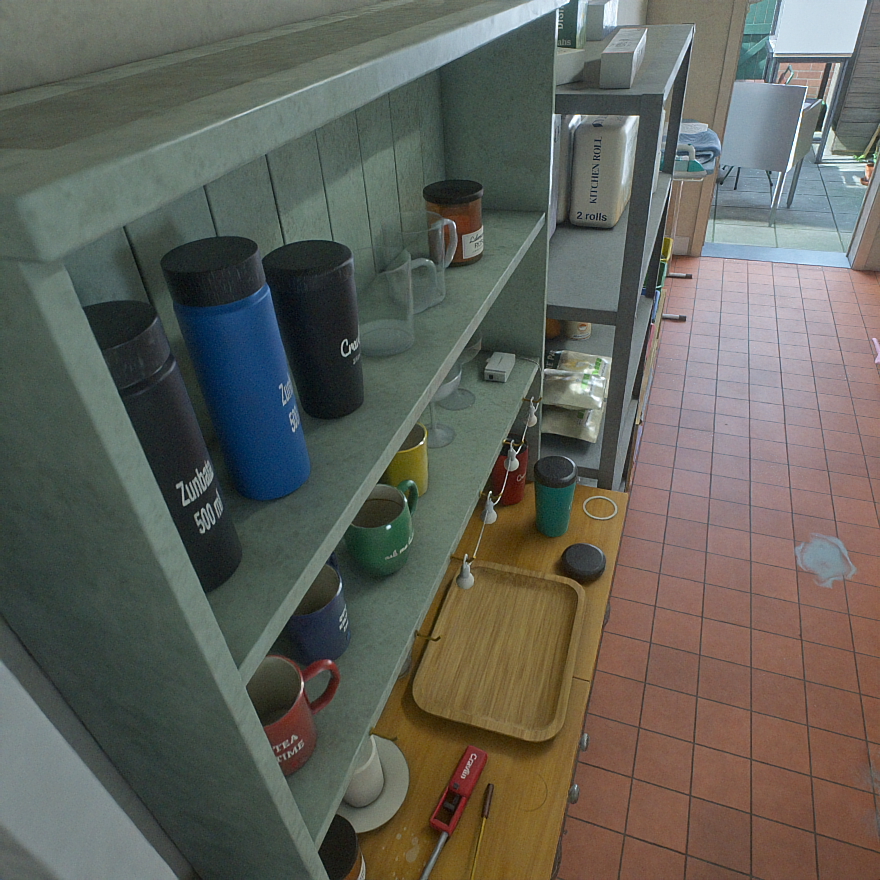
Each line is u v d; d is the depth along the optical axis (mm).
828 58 5440
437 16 623
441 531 909
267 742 473
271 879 651
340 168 781
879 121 5822
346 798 912
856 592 2193
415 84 937
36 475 324
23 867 318
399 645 767
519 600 1198
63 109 343
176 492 425
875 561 2292
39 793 291
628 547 2414
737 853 1601
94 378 275
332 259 564
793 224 4801
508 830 895
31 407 289
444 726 1019
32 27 426
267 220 663
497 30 645
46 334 254
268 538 525
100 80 420
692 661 2027
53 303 251
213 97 342
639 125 1003
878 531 2401
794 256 4347
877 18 5412
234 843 616
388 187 911
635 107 993
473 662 1102
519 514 1380
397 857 876
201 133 289
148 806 645
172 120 300
